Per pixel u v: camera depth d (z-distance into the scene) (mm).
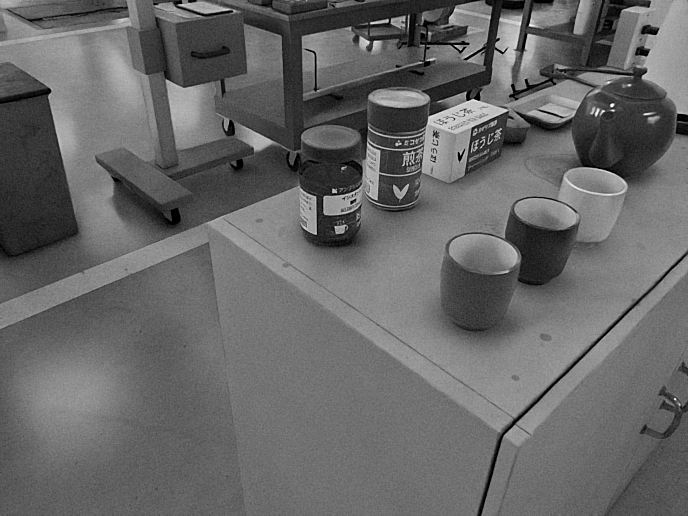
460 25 5031
